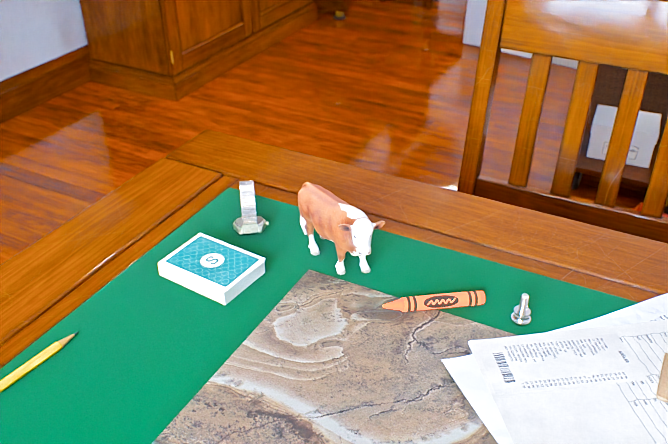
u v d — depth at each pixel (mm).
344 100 2983
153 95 3007
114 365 628
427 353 642
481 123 1207
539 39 1125
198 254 738
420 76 3210
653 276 741
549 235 802
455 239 795
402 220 827
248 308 694
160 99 2978
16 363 629
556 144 2662
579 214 1195
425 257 766
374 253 772
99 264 752
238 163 937
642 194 2364
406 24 3822
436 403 593
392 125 2787
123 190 878
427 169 2495
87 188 2370
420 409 587
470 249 779
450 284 728
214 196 868
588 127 2518
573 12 1090
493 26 1142
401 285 726
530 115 1178
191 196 869
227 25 3184
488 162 2541
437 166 2513
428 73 3241
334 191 879
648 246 786
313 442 558
